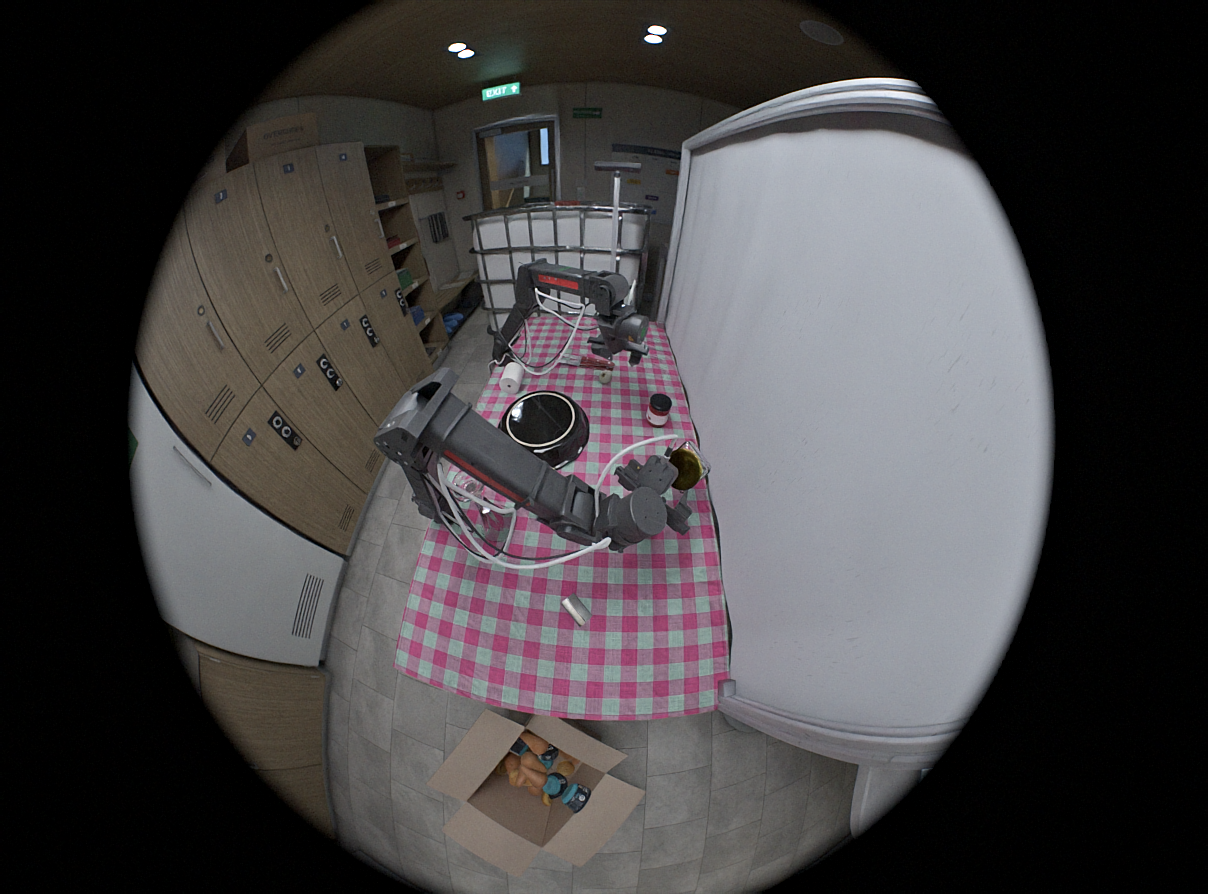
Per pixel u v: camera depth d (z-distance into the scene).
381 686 0.633
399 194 1.096
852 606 0.156
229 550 0.272
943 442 0.083
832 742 0.074
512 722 0.475
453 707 0.659
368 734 0.442
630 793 0.331
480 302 2.979
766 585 0.320
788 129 0.170
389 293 1.204
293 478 0.657
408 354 1.508
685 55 0.576
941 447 0.085
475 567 0.473
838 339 0.214
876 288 0.143
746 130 0.269
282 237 0.391
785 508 0.312
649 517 0.299
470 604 0.424
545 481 0.300
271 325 0.479
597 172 1.892
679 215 0.751
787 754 0.433
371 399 1.191
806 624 0.217
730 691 0.297
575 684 0.342
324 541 0.798
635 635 0.401
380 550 1.069
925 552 0.087
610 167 0.625
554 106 1.334
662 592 0.453
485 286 1.548
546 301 1.561
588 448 0.677
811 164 0.165
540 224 1.205
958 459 0.066
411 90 0.662
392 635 0.809
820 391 0.255
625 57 0.718
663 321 1.102
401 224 1.275
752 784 0.379
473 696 0.309
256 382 0.451
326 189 0.497
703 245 0.616
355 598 0.874
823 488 0.239
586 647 0.388
